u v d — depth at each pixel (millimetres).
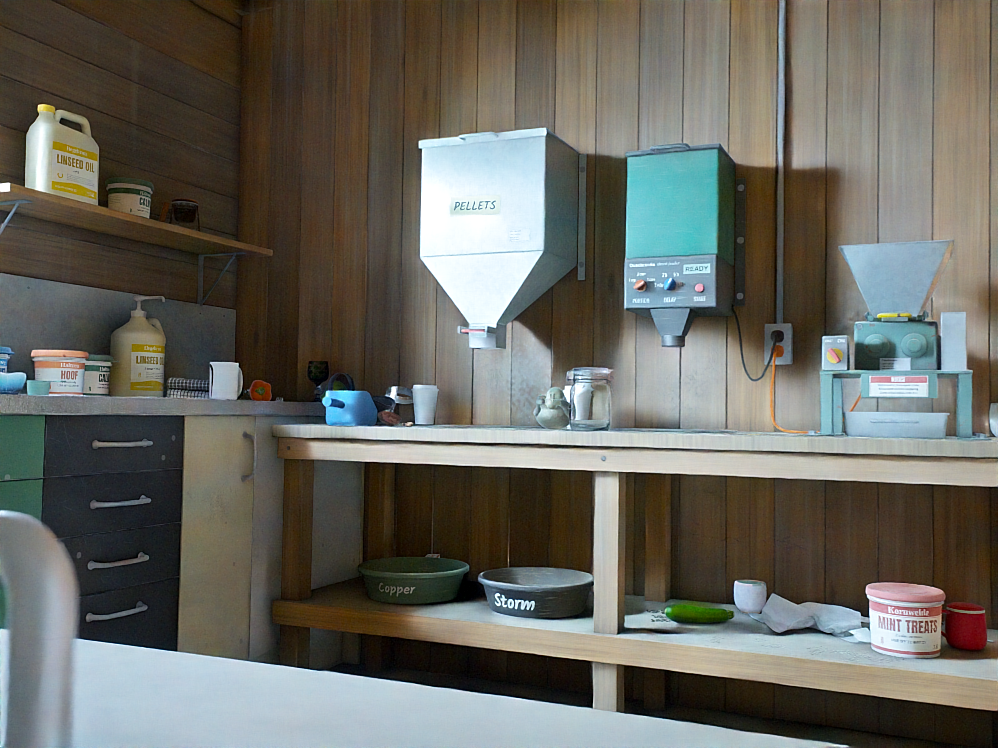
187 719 215
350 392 2947
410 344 3462
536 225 2960
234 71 3766
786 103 2983
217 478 2795
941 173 2806
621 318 3161
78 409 2296
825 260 2922
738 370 3008
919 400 2805
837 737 2775
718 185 2803
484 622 2670
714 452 2443
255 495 2950
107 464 2428
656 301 2842
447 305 3410
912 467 2265
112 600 2444
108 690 237
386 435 2796
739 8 3051
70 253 3055
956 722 2738
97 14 3159
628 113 3179
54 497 2284
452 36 3444
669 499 3042
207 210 3625
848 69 2917
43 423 2256
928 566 2780
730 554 2996
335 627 2850
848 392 2881
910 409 2813
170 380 3208
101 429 2410
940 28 2824
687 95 3104
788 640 2519
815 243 2933
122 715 218
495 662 3287
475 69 3403
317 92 3657
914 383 2394
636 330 3145
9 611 193
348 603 2906
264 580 2990
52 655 192
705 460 2451
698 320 3062
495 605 2786
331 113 3629
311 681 246
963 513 2750
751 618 2783
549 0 3304
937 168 2811
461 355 3381
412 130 3492
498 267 3012
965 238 2775
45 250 2971
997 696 2177
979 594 2727
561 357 3237
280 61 3729
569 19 3273
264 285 3720
